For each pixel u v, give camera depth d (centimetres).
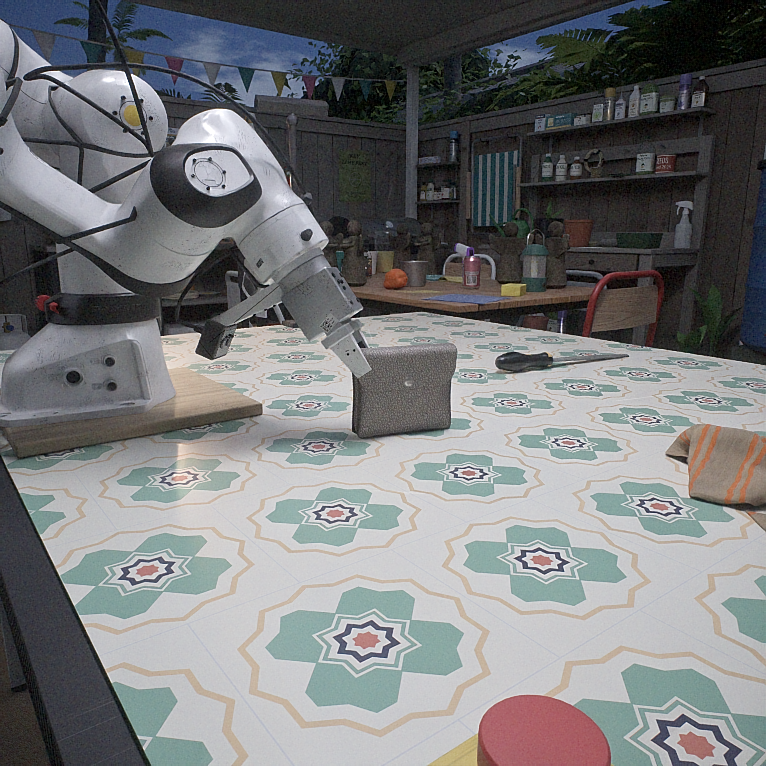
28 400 73.7
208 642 36.9
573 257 383.2
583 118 414.8
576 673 34.4
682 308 383.9
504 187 481.2
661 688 33.3
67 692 33.3
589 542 48.9
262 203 65.9
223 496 57.1
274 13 454.1
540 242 247.8
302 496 57.2
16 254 402.7
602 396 92.2
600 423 79.2
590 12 404.7
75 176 71.1
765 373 107.5
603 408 85.9
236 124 66.7
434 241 300.7
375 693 32.9
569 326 426.8
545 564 45.7
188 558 46.3
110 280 76.2
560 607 40.5
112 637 37.3
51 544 48.3
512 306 201.5
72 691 33.4
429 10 446.8
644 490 58.8
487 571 44.7
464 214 523.7
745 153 350.8
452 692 33.0
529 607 40.5
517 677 34.1
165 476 61.7
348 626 38.5
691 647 36.6
